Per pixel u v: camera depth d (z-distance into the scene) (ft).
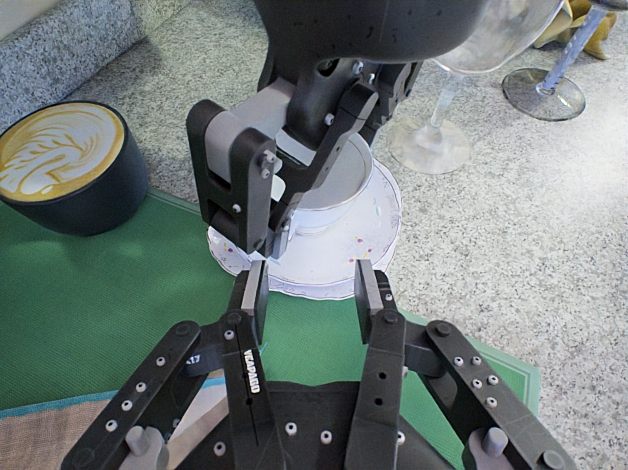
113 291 0.724
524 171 0.876
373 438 0.287
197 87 1.056
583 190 0.844
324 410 0.338
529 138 0.932
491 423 0.327
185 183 0.871
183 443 0.579
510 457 0.309
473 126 0.957
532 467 0.287
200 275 0.740
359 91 0.393
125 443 0.317
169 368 0.378
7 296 0.721
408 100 1.013
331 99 0.376
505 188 0.850
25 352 0.663
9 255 0.769
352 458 0.274
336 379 0.633
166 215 0.817
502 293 0.716
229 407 0.321
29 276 0.743
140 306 0.707
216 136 0.311
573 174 0.869
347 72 0.367
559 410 0.607
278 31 0.313
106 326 0.687
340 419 0.330
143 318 0.694
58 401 0.615
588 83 1.044
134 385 0.360
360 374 0.637
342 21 0.277
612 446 0.576
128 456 0.322
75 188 0.628
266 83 0.352
